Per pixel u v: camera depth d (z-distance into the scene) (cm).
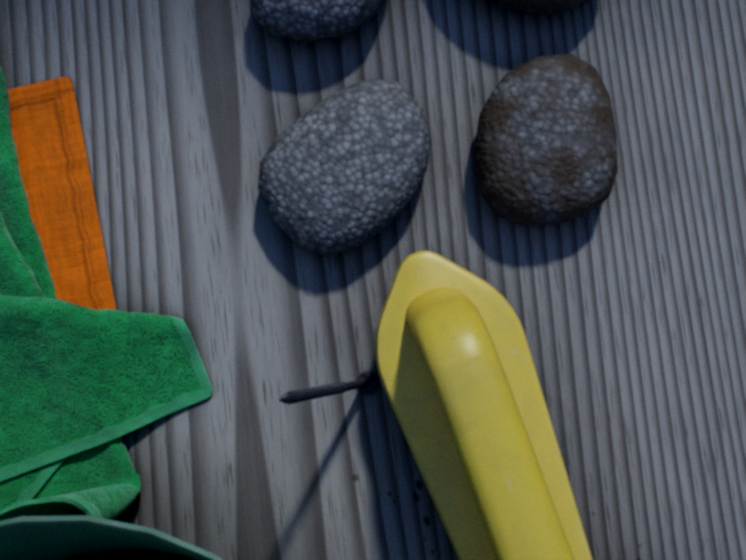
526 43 40.8
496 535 30.7
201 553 29.1
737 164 40.0
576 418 39.1
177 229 40.4
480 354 31.2
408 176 38.1
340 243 38.2
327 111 38.3
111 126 41.0
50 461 38.9
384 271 40.0
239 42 41.2
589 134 37.6
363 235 38.3
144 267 40.3
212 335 39.9
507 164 37.7
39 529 30.7
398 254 40.0
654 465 38.8
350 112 38.0
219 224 40.4
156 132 40.9
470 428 30.9
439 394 31.5
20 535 31.0
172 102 41.0
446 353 31.3
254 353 39.8
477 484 30.9
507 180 37.8
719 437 38.9
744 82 40.3
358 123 37.9
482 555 35.1
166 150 40.8
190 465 39.4
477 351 31.2
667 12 40.7
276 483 39.2
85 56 41.3
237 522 39.1
